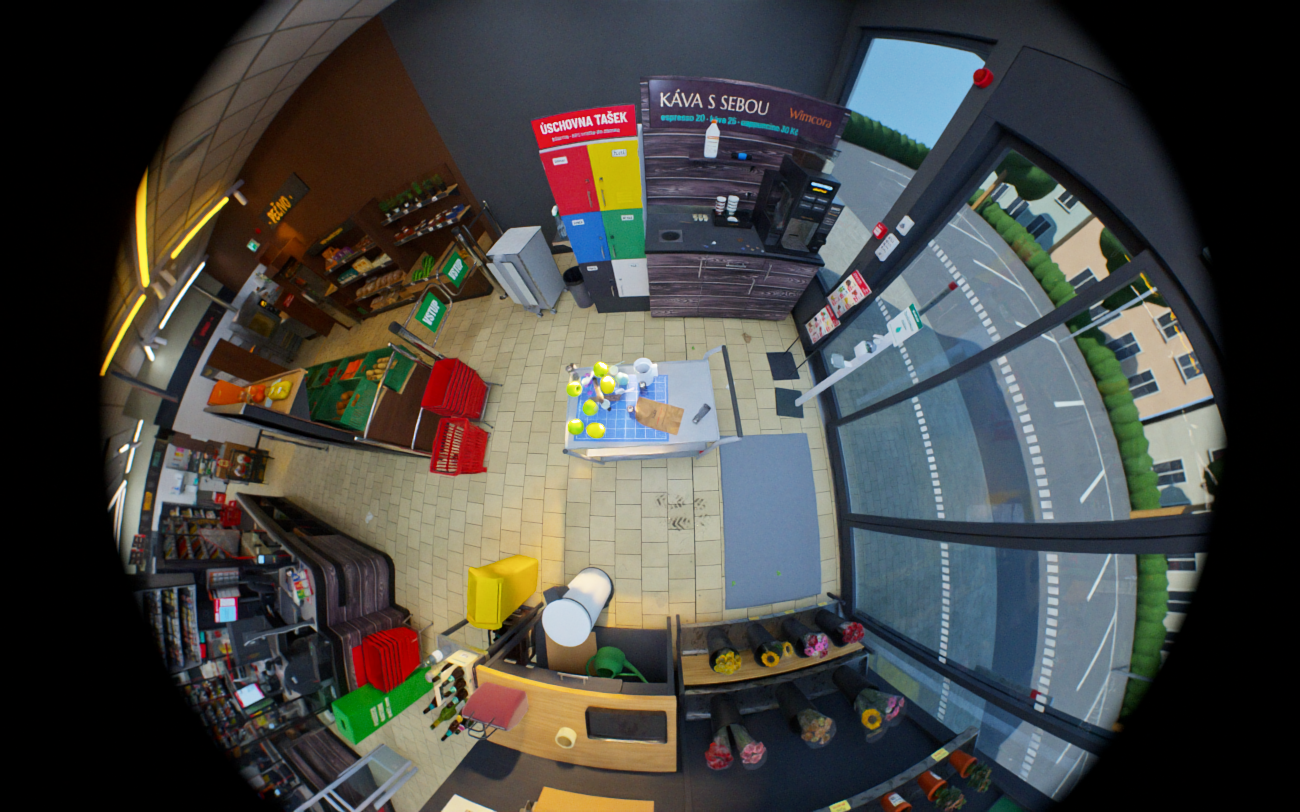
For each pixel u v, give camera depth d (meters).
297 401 0.631
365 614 0.974
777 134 1.056
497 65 0.790
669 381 1.182
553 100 1.179
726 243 1.572
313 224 1.201
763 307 2.133
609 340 2.318
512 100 1.094
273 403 0.579
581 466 1.885
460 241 1.733
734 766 0.493
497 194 1.926
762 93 0.823
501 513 1.728
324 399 1.115
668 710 0.647
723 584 1.548
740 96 0.861
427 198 1.609
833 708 0.700
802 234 1.485
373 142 0.891
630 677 1.149
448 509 1.713
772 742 0.592
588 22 0.647
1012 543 0.414
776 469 1.855
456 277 1.787
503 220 2.254
